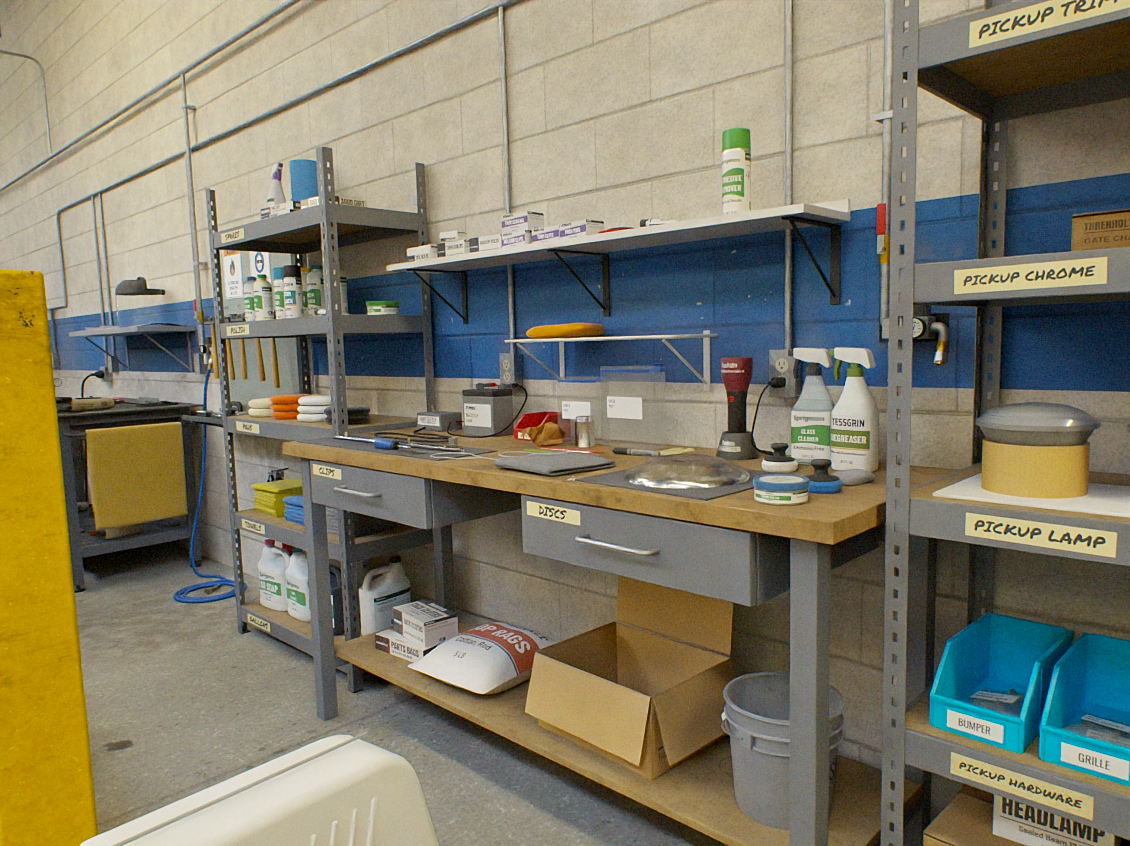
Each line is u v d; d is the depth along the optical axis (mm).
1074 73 1445
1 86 6786
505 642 2303
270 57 3602
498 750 2374
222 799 181
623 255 2311
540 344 2583
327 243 2624
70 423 3996
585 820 2017
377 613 2953
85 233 5631
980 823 1436
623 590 2221
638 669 2192
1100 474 1495
